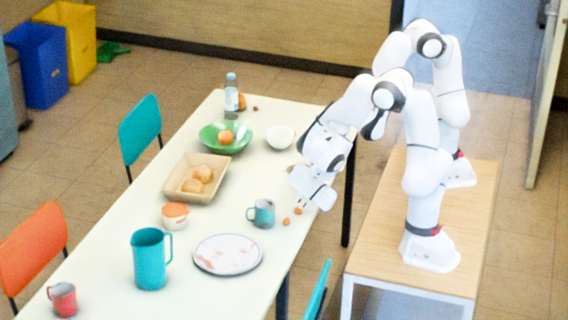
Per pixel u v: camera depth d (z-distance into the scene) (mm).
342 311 3170
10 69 5176
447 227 3313
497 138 5419
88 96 5818
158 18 6388
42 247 3169
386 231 3284
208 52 6394
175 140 3815
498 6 7400
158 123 4053
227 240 3171
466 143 5358
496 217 4670
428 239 3076
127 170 3814
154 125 4014
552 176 5041
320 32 6029
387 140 5373
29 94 5603
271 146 3784
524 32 6912
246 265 3041
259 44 6227
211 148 3655
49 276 4175
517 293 4125
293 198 3434
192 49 6425
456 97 3352
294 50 6162
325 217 4643
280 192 3470
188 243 3166
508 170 5091
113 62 6291
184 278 2992
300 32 6078
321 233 4517
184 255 3104
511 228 4584
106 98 5798
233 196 3439
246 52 6292
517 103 5838
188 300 2893
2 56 4799
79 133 5383
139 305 2867
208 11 6228
